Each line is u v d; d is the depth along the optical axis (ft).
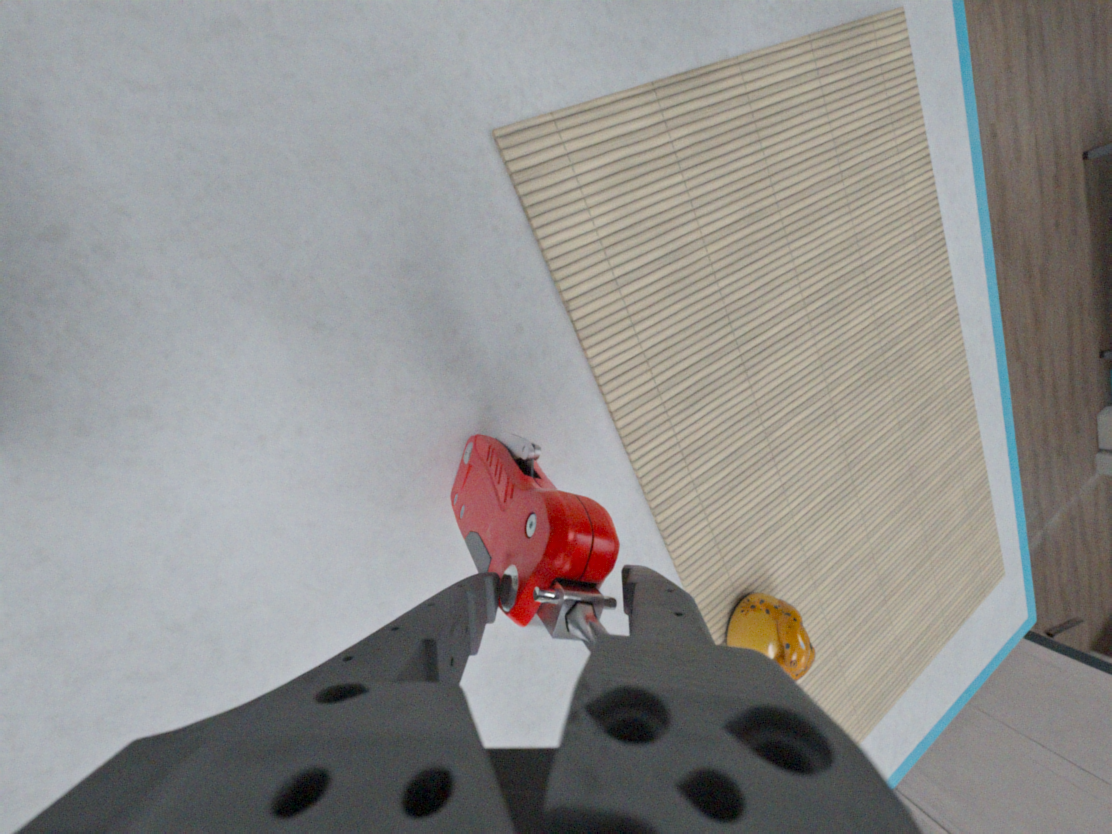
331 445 0.560
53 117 0.437
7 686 0.458
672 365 0.745
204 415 0.506
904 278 0.975
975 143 1.063
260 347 0.521
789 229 0.825
